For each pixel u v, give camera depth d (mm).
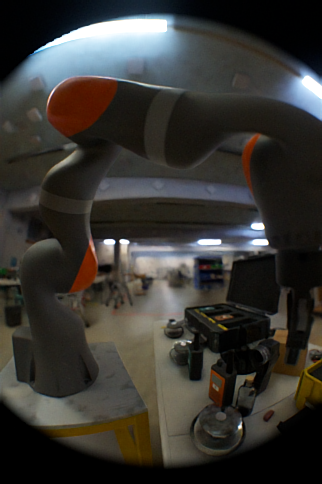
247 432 101
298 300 122
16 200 3841
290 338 111
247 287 744
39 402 146
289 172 115
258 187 165
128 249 14769
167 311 3492
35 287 270
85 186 269
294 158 99
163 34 814
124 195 4191
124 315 3064
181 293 6604
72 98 130
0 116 1320
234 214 7418
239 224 8850
